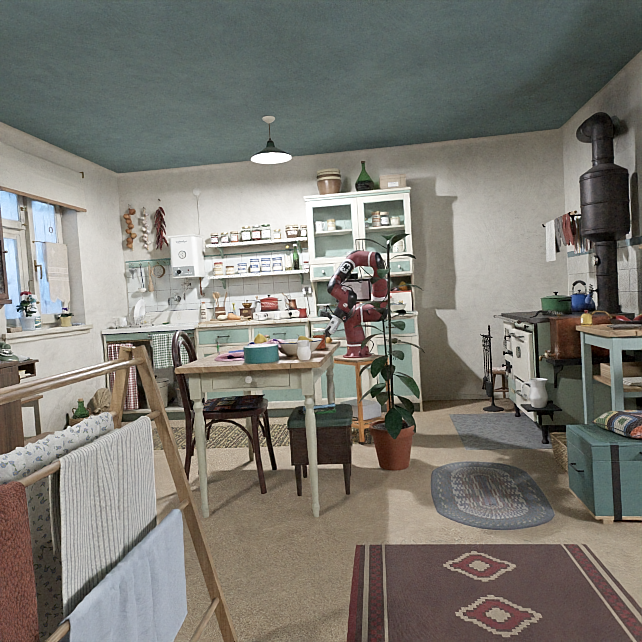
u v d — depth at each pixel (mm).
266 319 4887
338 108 3801
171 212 5243
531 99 3887
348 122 4123
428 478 2940
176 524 1257
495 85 3566
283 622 1728
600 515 2283
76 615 870
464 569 1973
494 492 2680
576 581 1857
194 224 5217
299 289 5098
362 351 3778
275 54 2906
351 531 2347
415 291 4957
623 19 2790
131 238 5252
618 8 2674
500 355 4881
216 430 4313
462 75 3359
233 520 2543
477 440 3596
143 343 5349
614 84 3643
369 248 4984
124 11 2407
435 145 4867
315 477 2505
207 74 3107
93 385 4679
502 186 4808
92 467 1037
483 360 4904
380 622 1690
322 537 2307
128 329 4784
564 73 3447
